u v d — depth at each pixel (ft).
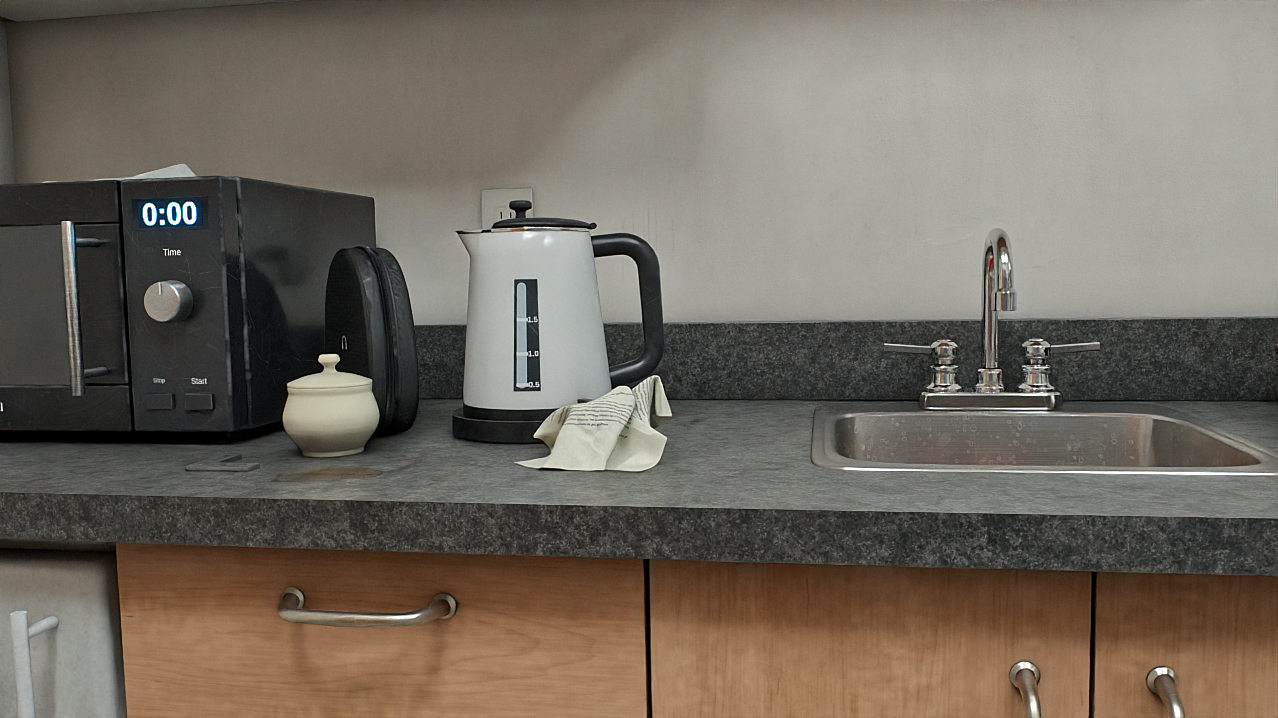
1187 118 4.017
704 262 4.384
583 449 2.904
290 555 2.723
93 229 3.392
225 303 3.338
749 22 4.269
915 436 3.830
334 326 3.698
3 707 2.917
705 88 4.322
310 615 2.571
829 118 4.247
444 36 4.493
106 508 2.664
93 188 3.380
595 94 4.403
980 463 3.791
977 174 4.168
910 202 4.221
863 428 3.834
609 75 4.386
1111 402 4.050
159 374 3.396
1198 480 2.584
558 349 3.374
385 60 4.547
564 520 2.456
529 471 2.874
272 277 3.610
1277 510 2.258
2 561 2.898
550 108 4.440
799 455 3.040
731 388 4.341
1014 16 4.093
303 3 4.589
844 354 4.250
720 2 4.282
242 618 2.763
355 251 3.517
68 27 4.794
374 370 3.383
